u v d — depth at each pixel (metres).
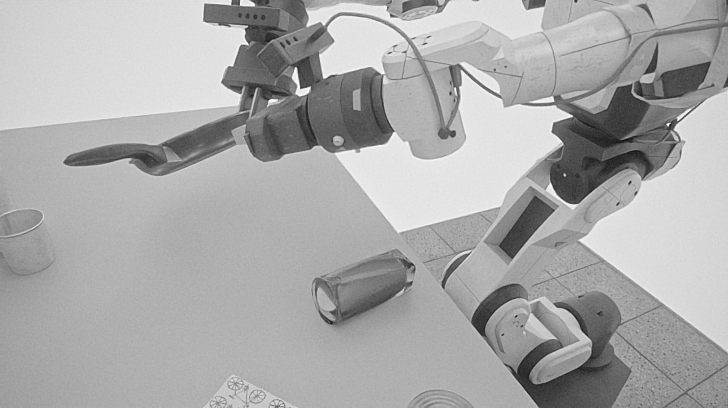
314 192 0.929
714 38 0.395
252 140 0.513
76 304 0.637
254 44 0.688
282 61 0.453
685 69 0.404
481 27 0.427
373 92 0.477
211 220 0.826
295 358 0.588
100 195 0.869
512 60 0.423
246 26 0.631
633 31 0.384
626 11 0.397
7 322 0.601
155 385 0.541
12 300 0.634
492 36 0.424
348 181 0.975
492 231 0.973
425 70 0.432
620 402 1.422
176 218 0.824
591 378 1.293
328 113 0.487
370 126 0.479
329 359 0.590
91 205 0.840
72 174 0.926
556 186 0.953
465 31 0.431
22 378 0.534
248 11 0.618
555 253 0.953
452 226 2.177
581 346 1.186
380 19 0.450
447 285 1.011
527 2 0.911
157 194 0.885
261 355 0.588
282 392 0.545
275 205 0.880
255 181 0.950
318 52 0.516
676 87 0.410
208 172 0.968
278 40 0.456
